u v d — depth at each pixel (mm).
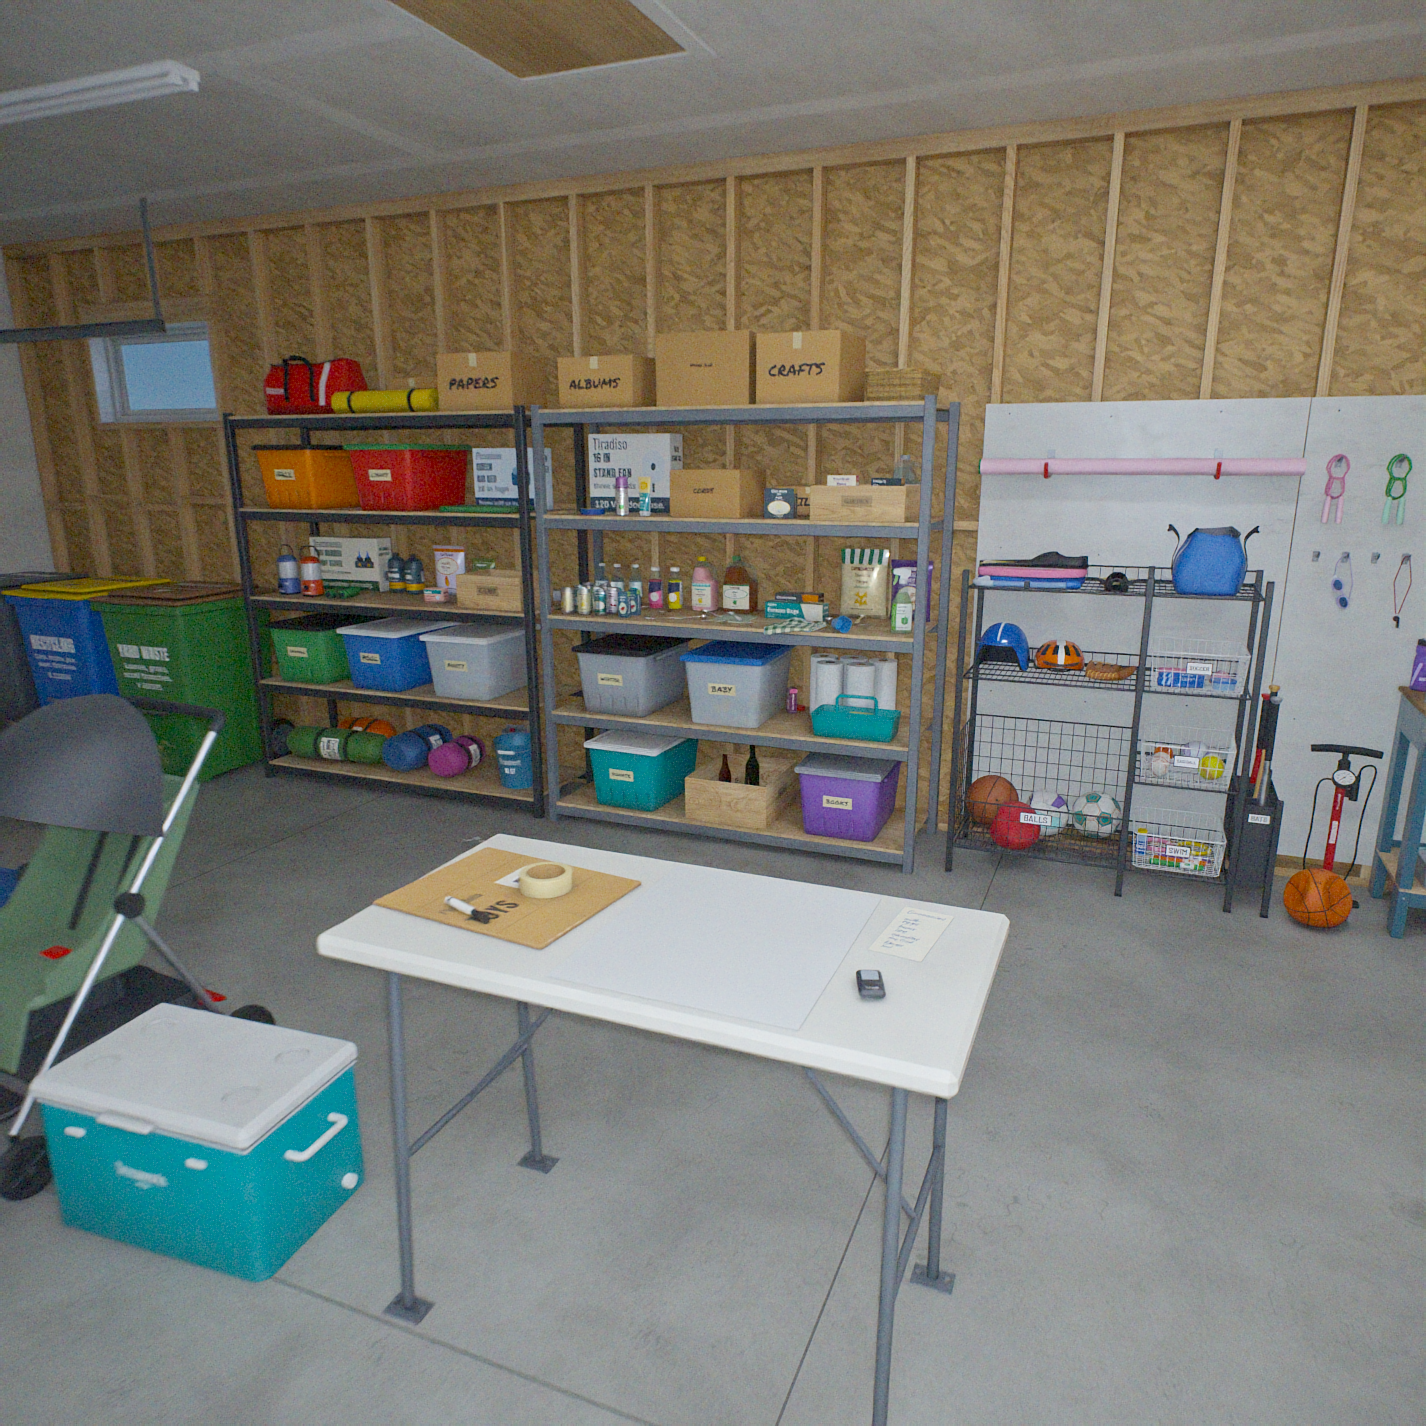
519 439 4615
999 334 4291
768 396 4210
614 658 4719
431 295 5383
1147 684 4381
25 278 6468
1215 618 4219
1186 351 4123
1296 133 3820
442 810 5198
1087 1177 2537
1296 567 4064
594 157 4536
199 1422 1895
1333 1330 2091
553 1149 2643
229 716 5720
